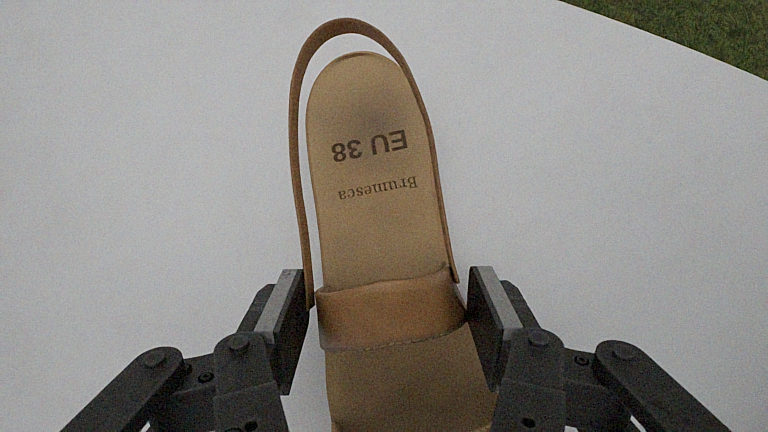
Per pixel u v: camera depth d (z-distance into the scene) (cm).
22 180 18.8
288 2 18.1
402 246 15.9
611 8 94.6
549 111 17.1
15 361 18.5
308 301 13.4
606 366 8.6
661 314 16.4
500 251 17.0
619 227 16.7
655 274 16.5
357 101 16.1
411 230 15.9
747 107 16.4
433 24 17.6
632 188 16.7
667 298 16.4
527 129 17.1
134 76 18.5
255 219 17.8
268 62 18.1
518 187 17.0
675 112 16.7
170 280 18.0
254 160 17.9
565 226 16.8
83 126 18.7
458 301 13.2
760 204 16.2
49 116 18.8
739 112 16.4
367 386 16.1
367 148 16.0
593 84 17.0
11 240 18.8
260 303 12.1
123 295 18.2
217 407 7.1
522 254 16.9
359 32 13.0
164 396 8.3
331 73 16.2
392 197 15.9
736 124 16.4
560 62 17.1
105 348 18.2
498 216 17.1
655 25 93.6
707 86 16.6
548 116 17.1
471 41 17.4
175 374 8.7
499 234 17.0
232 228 17.9
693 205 16.5
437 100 17.4
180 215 18.1
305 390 17.4
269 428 6.7
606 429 9.0
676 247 16.5
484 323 11.6
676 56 16.7
